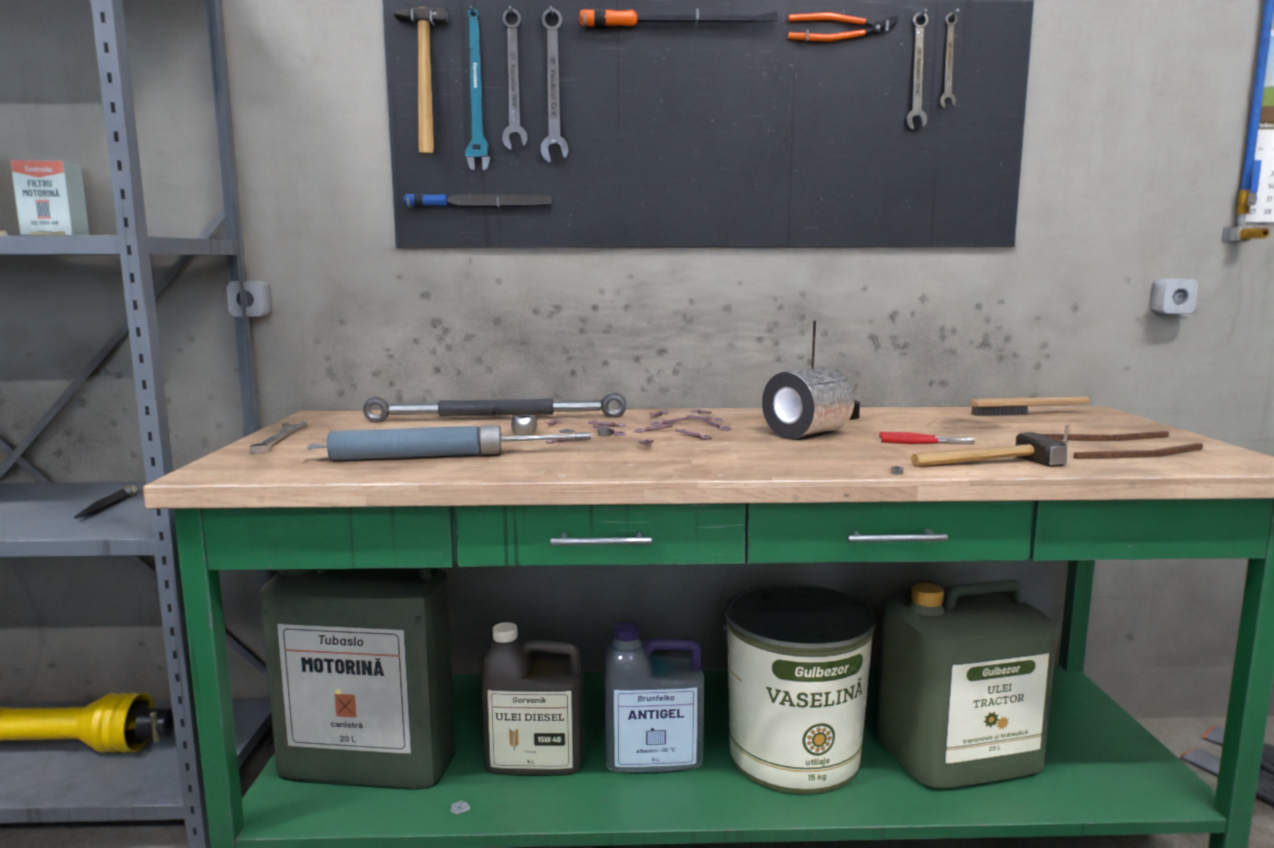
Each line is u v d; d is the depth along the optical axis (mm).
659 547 1479
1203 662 2330
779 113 2014
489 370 2124
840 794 1698
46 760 1955
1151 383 2178
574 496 1426
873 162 2041
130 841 1863
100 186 2015
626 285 2094
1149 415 2194
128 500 1952
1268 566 1518
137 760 1955
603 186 2034
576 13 1960
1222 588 2290
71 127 1989
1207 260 2122
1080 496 1451
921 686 1692
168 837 1876
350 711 1689
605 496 1428
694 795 1696
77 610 2211
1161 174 2080
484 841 1584
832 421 1754
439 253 2067
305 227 2046
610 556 1479
